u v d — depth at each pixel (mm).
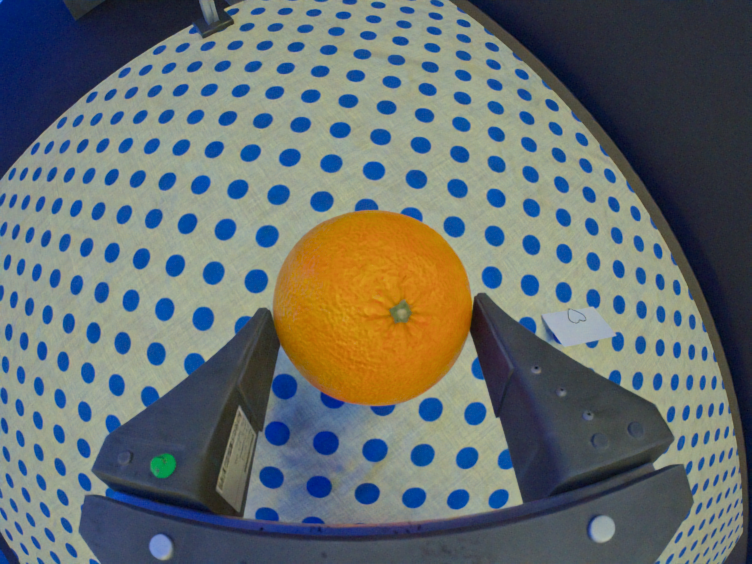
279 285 113
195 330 332
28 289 312
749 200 271
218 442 73
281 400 328
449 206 388
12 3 1572
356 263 98
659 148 391
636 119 400
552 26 416
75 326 314
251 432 93
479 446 335
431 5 474
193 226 355
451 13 474
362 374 100
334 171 383
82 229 339
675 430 359
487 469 331
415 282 99
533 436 72
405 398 113
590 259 395
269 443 317
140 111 380
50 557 221
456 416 340
